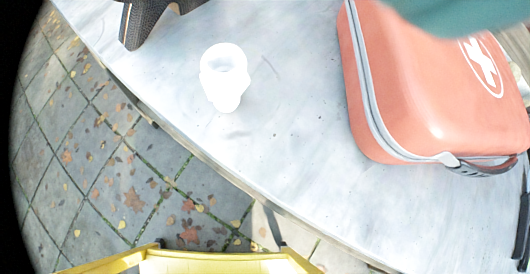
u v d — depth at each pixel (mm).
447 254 185
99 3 123
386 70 125
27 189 406
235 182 669
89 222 576
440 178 208
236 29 173
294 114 169
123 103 783
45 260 371
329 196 160
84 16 113
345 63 178
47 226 437
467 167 133
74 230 522
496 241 223
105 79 761
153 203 742
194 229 779
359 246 156
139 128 795
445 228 192
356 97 159
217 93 116
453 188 212
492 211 233
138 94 128
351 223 159
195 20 161
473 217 214
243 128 151
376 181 178
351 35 163
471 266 194
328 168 166
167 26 149
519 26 326
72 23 105
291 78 178
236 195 891
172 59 144
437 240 185
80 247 514
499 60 197
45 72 561
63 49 643
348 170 171
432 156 136
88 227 566
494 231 226
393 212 175
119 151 729
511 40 366
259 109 160
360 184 172
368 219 165
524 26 318
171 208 769
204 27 162
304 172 158
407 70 114
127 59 128
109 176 680
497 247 221
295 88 176
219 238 810
